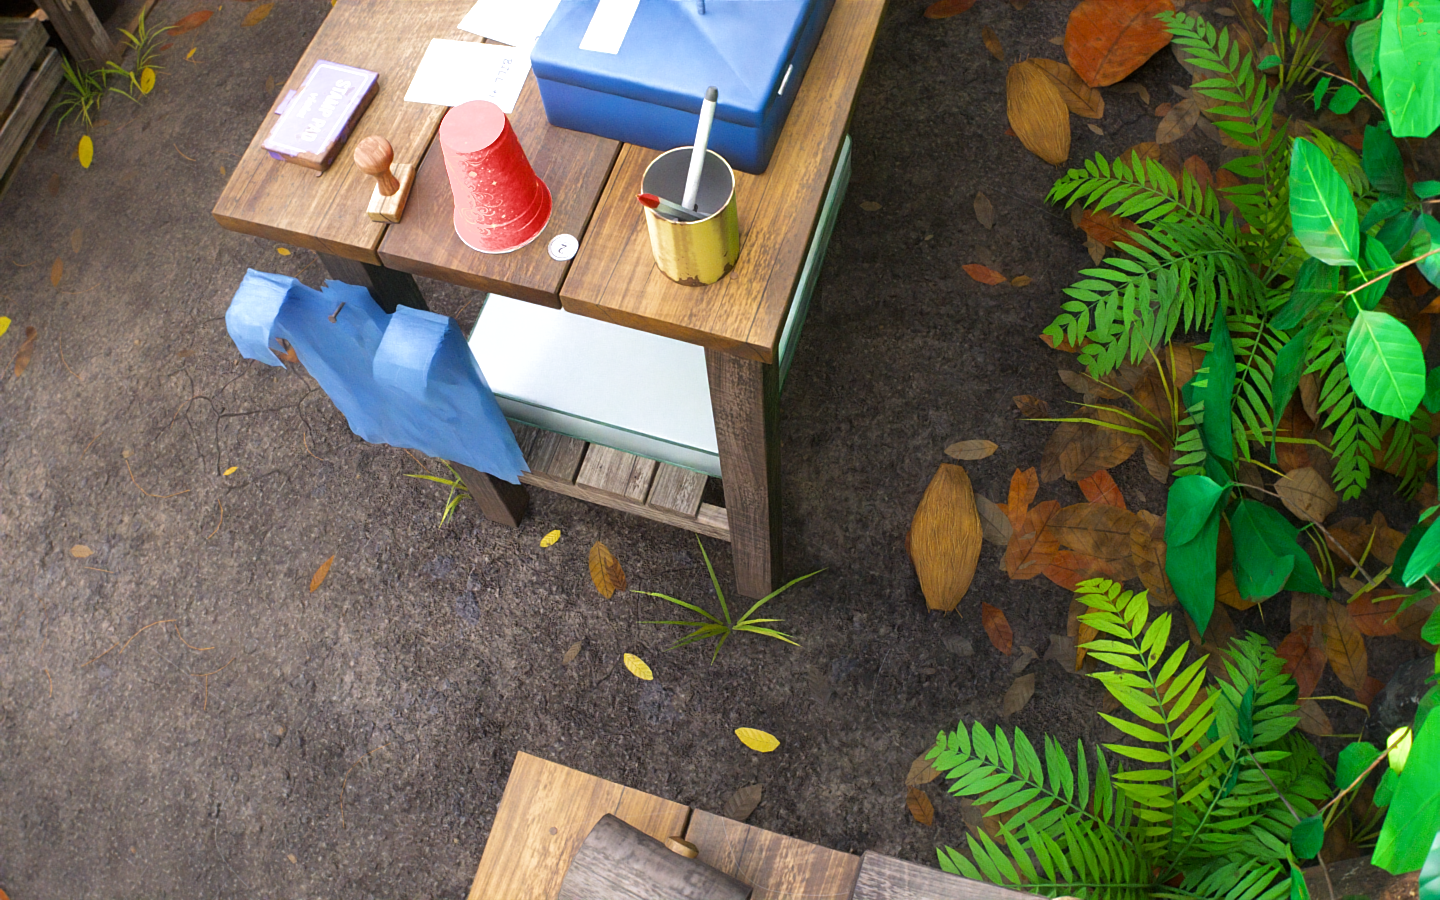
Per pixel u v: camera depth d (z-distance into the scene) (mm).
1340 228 984
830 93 963
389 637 1605
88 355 1809
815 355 1745
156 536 1678
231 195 955
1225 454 1479
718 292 893
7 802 1517
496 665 1585
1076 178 1785
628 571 1629
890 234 1820
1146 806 1329
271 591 1637
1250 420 1508
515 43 998
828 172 932
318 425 1737
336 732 1555
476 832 1497
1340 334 1574
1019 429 1685
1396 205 1185
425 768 1532
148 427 1750
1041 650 1560
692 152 847
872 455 1680
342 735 1553
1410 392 1003
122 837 1499
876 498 1655
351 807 1514
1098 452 1663
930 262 1798
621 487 1418
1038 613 1580
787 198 923
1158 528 1615
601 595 1617
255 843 1496
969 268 1790
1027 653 1557
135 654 1606
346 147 966
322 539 1665
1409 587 1418
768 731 1536
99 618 1629
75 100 2044
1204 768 1311
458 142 824
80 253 1893
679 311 888
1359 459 1468
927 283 1784
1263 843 1365
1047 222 1819
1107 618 1370
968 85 1931
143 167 1958
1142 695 1310
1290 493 1577
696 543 1641
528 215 901
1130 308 1507
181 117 1998
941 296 1774
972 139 1886
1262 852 1337
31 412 1774
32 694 1584
